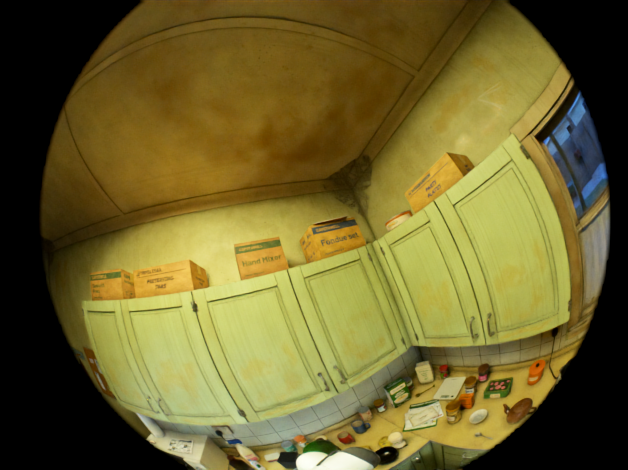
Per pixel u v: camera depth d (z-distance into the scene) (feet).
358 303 2.644
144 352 1.046
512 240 1.118
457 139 2.262
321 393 1.738
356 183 4.611
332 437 1.611
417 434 1.011
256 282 2.296
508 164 1.056
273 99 2.177
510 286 1.107
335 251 3.121
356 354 2.211
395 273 2.813
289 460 0.757
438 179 1.999
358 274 2.890
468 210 1.593
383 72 2.189
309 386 1.765
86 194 1.112
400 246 2.652
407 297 2.607
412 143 3.123
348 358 2.148
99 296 0.972
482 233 1.459
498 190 1.219
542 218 0.764
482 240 1.464
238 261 2.520
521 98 0.937
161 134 1.694
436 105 2.382
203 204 3.445
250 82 1.775
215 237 3.312
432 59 1.887
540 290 0.720
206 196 3.410
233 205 3.782
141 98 1.014
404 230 2.530
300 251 3.849
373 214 4.623
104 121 0.728
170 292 1.815
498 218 1.262
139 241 2.489
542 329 0.523
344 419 2.122
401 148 3.399
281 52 1.525
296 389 1.690
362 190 4.841
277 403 1.480
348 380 1.948
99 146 0.903
